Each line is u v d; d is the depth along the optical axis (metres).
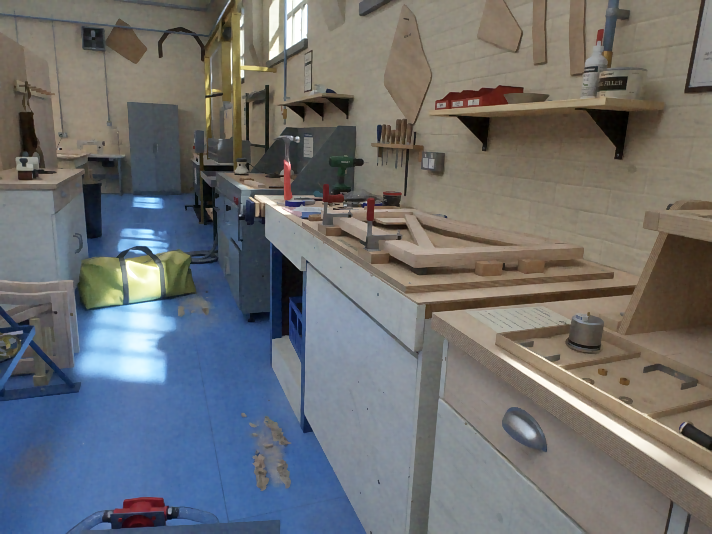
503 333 0.886
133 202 9.092
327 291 1.793
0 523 1.645
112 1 9.563
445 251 1.290
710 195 1.233
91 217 5.919
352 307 1.561
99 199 5.988
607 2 1.486
